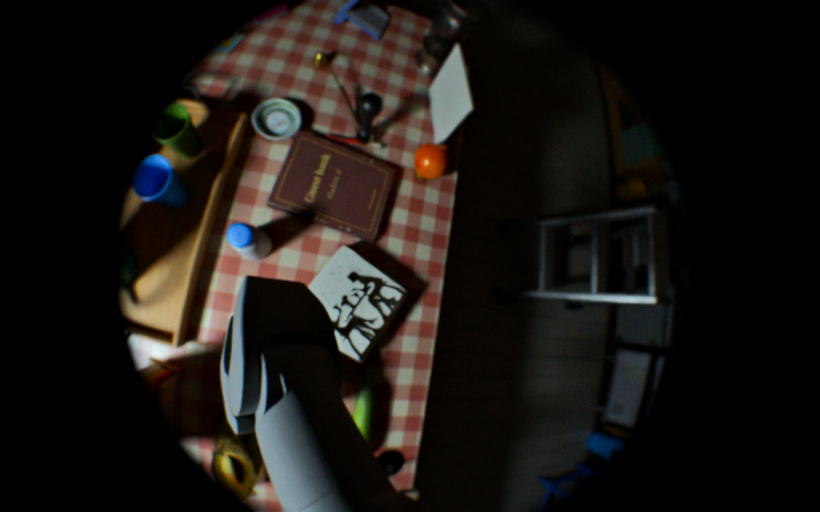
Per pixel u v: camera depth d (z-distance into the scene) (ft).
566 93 6.469
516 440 4.937
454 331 4.662
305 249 1.637
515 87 5.771
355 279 1.578
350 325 1.546
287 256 1.598
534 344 5.255
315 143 1.640
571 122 6.370
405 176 1.910
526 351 5.170
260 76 1.614
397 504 0.373
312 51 1.750
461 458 4.502
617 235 4.323
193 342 1.363
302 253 1.629
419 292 1.869
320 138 1.725
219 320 1.436
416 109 1.992
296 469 0.402
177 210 1.382
